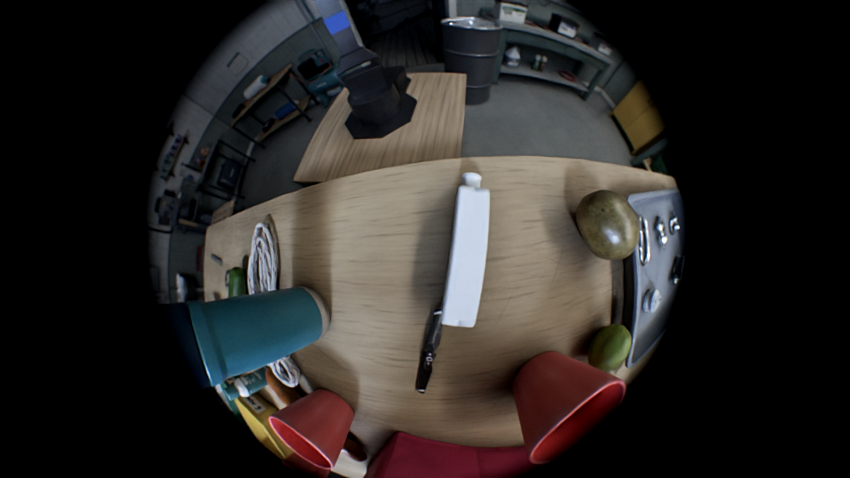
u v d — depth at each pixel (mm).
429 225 169
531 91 1133
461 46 662
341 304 169
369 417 128
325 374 152
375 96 281
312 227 196
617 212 74
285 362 143
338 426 89
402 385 136
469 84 974
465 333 141
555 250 139
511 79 1206
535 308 131
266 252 192
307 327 123
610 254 84
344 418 107
